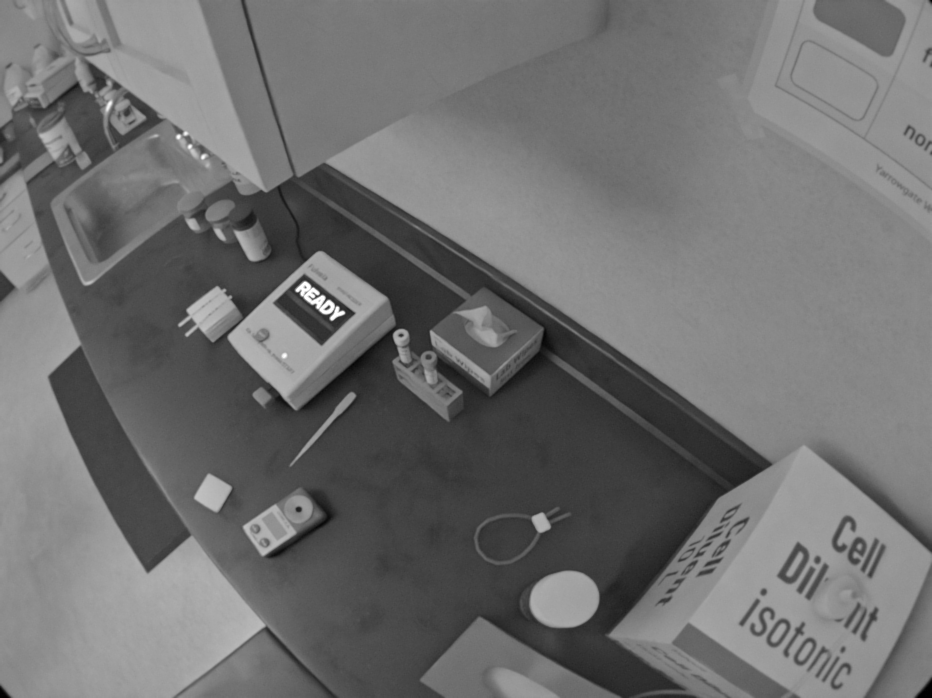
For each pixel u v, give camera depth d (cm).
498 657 51.3
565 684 48.8
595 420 75.8
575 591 44.2
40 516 149.4
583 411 76.7
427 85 28.2
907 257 29.7
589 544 65.5
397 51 24.6
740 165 37.8
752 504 48.0
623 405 76.2
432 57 26.8
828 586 35.1
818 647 33.3
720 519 55.6
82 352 191.9
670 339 61.3
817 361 44.7
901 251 29.9
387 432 75.7
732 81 32.3
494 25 28.2
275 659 56.5
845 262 35.3
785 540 40.1
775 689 31.7
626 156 46.8
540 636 58.7
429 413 77.3
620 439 73.9
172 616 133.8
